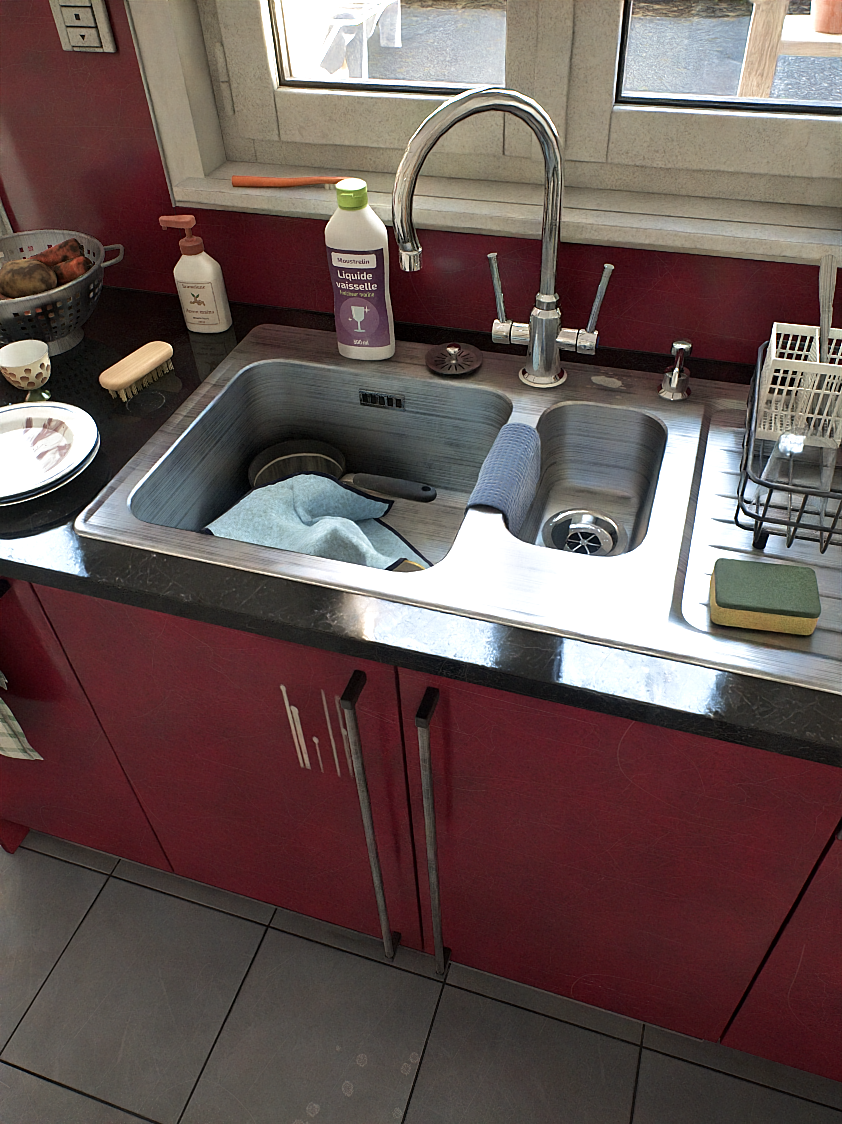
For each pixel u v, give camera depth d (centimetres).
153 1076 139.7
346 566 91.7
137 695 110.1
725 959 108.2
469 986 147.8
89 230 137.1
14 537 97.7
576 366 118.8
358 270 113.2
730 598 82.3
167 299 139.3
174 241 133.5
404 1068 139.0
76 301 120.5
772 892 94.9
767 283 109.9
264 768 112.6
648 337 119.7
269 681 98.2
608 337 121.6
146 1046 143.0
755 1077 136.1
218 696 104.0
